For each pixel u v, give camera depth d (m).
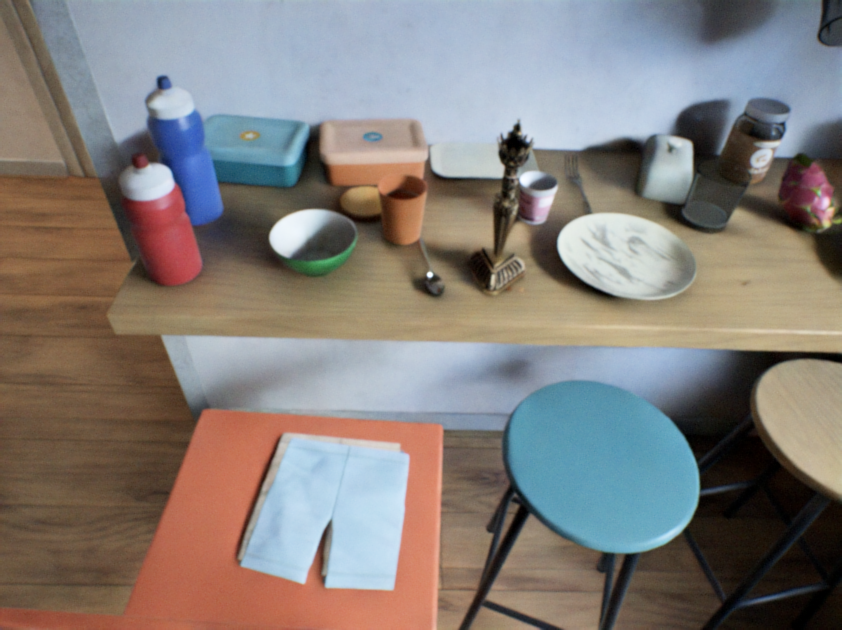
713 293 0.838
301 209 0.947
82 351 1.919
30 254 2.256
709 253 0.905
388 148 0.968
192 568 0.791
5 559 1.436
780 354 1.539
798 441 0.991
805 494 1.647
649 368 1.578
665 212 0.981
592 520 0.875
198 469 0.897
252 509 0.854
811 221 0.941
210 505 0.856
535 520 1.561
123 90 1.046
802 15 0.961
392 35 0.982
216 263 0.843
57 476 1.599
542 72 1.025
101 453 1.654
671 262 0.871
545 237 0.918
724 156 1.051
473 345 1.513
